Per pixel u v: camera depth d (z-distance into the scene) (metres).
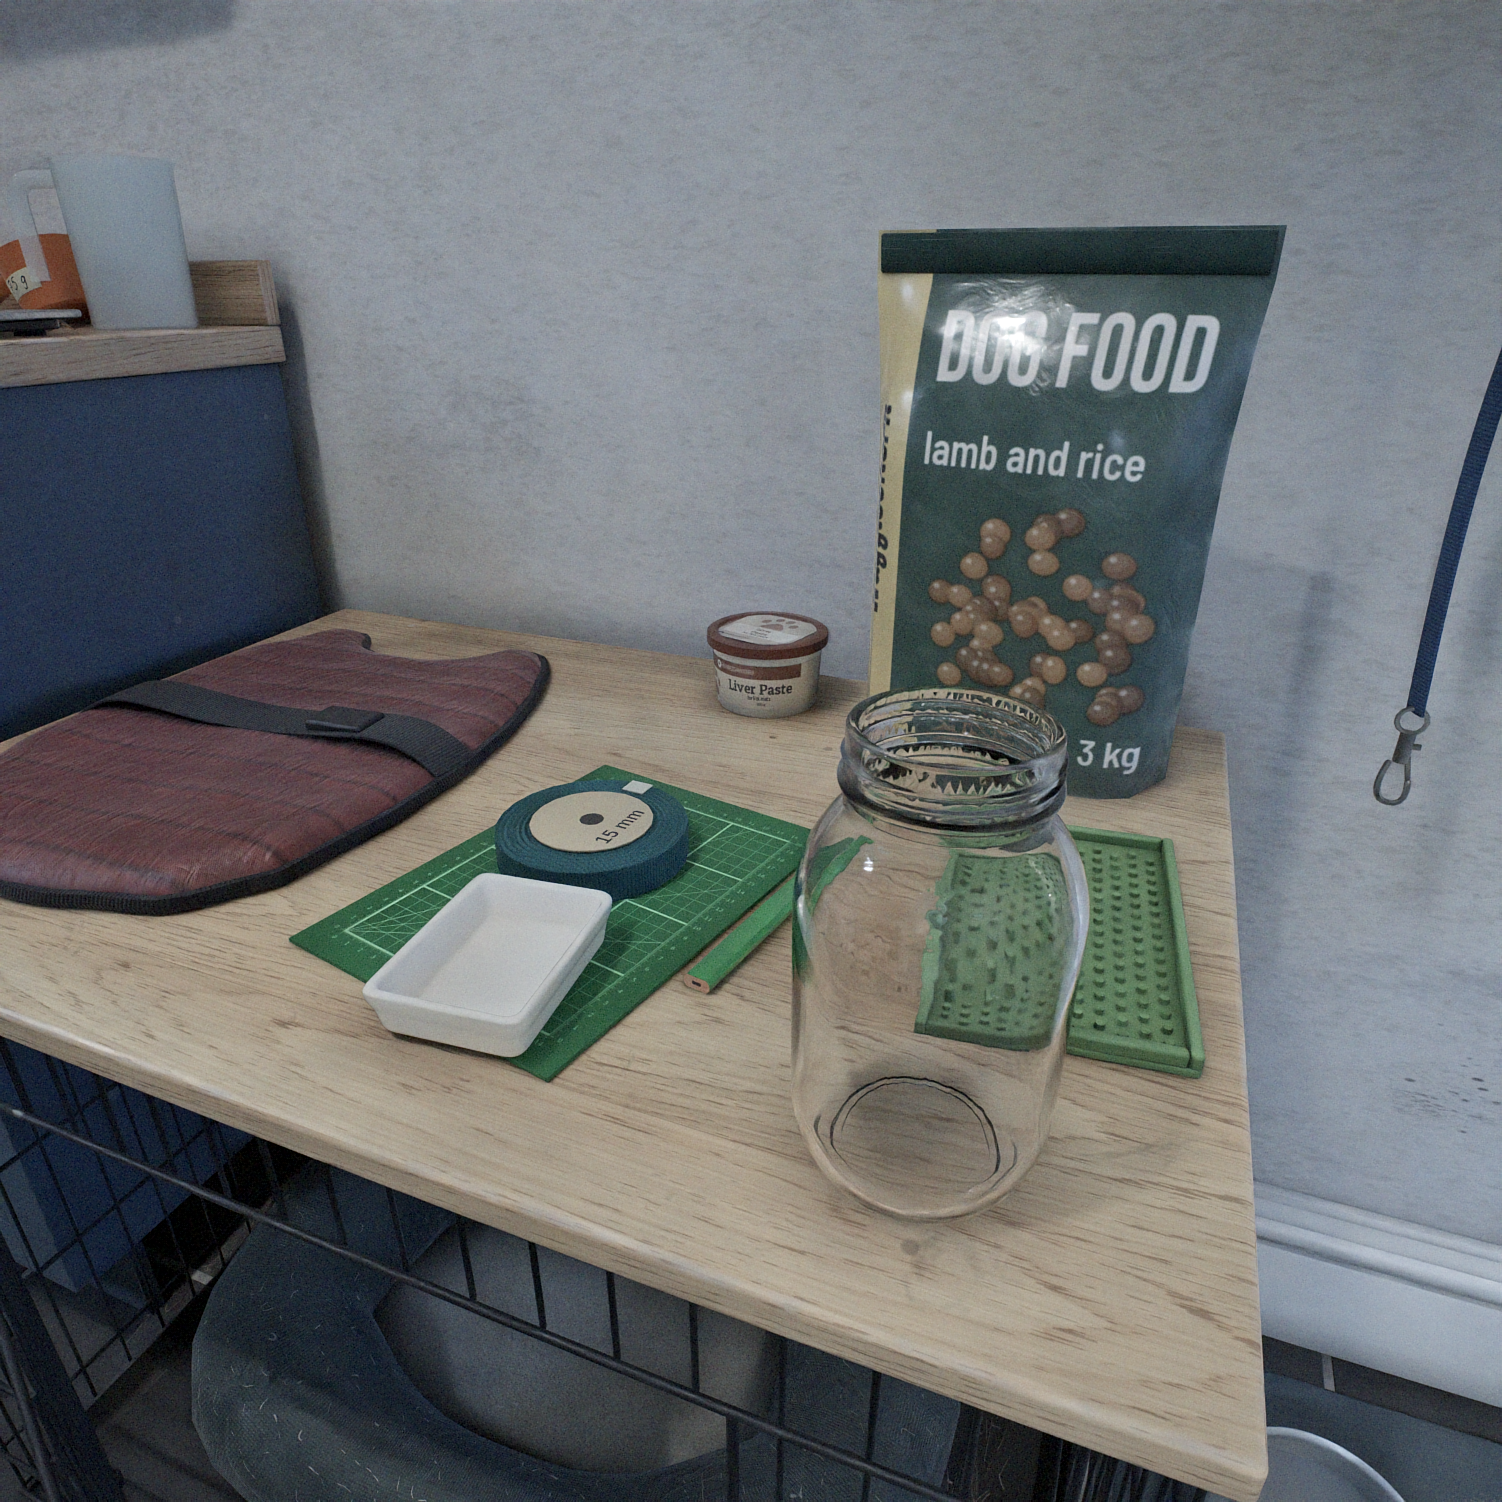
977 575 0.619
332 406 0.960
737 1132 0.390
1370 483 0.669
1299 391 0.664
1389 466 0.661
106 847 0.543
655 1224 0.351
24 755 0.654
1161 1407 0.293
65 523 0.774
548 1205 0.358
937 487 0.614
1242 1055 0.430
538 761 0.692
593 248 0.804
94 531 0.797
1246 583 0.722
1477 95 0.572
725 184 0.747
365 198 0.861
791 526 0.835
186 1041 0.435
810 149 0.716
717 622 0.782
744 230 0.756
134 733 0.687
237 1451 0.753
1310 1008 0.831
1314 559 0.700
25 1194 0.844
